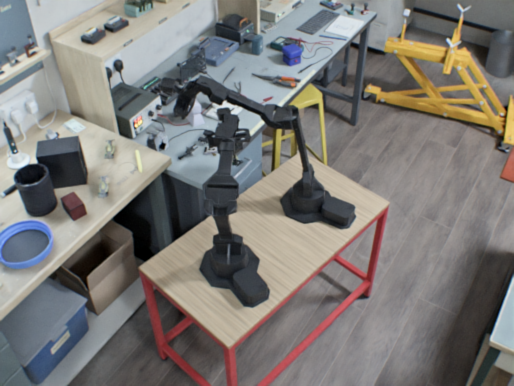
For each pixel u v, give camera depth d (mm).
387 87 4033
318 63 2794
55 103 2305
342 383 2405
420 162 3443
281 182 2403
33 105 2132
